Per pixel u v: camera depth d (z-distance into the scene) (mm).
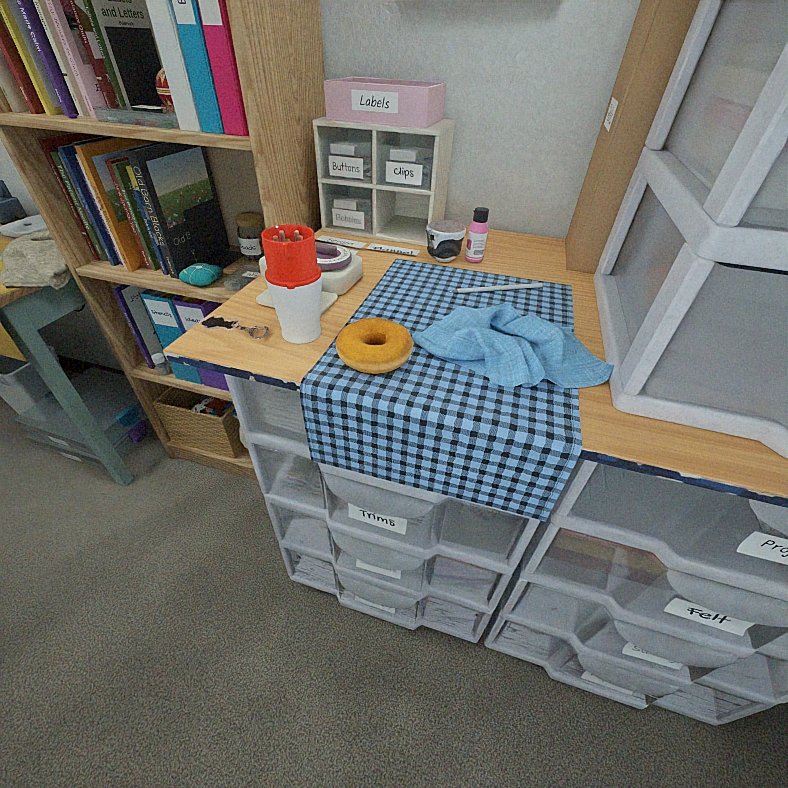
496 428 455
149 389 1360
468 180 909
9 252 1039
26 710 968
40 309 1057
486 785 894
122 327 1209
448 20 749
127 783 880
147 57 857
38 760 903
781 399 443
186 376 1223
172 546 1287
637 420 473
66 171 934
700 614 656
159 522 1349
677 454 435
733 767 929
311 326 558
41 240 1078
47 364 1095
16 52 777
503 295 696
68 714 965
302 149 828
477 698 1012
